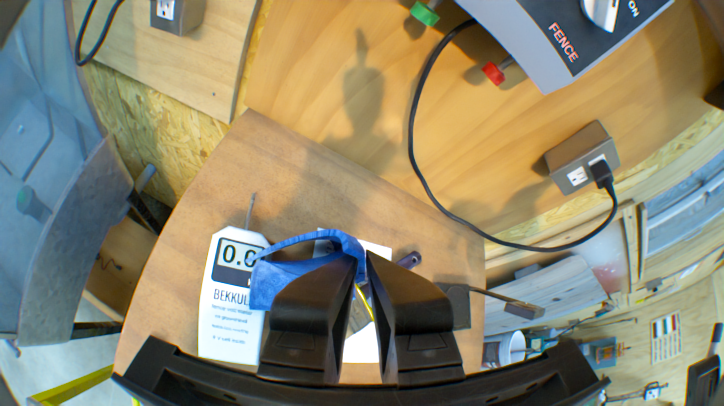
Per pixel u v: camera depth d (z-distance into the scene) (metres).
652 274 0.553
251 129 0.333
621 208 0.324
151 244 0.676
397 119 0.319
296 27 0.227
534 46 0.128
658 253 0.510
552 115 0.240
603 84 0.171
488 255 0.641
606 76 0.160
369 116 0.325
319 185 0.356
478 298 0.436
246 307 0.212
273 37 0.240
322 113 0.335
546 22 0.105
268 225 0.291
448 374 0.051
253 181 0.303
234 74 0.290
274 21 0.221
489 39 0.195
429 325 0.064
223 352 0.179
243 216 0.278
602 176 0.202
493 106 0.263
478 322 0.408
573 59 0.118
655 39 0.075
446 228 0.468
